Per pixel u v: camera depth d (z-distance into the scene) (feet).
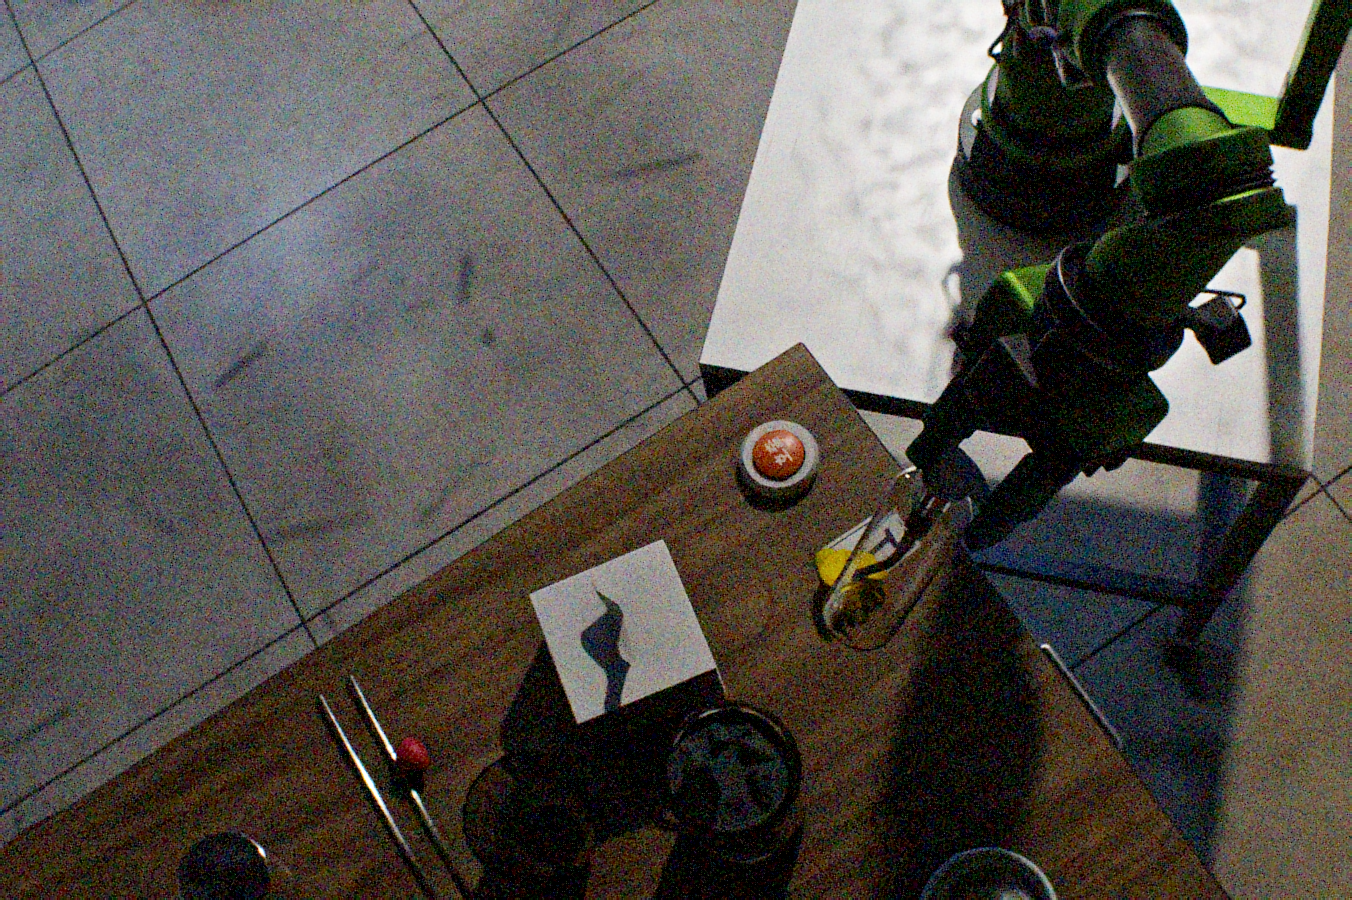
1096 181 4.237
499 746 3.514
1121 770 3.303
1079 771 3.316
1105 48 2.428
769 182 4.548
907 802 3.340
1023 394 2.142
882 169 4.517
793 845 3.333
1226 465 4.058
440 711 3.567
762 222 4.492
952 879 3.216
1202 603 5.102
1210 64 4.535
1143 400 2.161
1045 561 5.271
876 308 4.325
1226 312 2.290
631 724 3.412
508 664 3.595
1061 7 2.717
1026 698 3.401
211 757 3.589
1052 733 3.360
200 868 3.298
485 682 3.583
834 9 4.796
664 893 3.324
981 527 2.404
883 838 3.313
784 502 3.677
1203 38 4.579
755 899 3.294
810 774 3.395
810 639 3.526
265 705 3.628
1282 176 4.339
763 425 3.723
